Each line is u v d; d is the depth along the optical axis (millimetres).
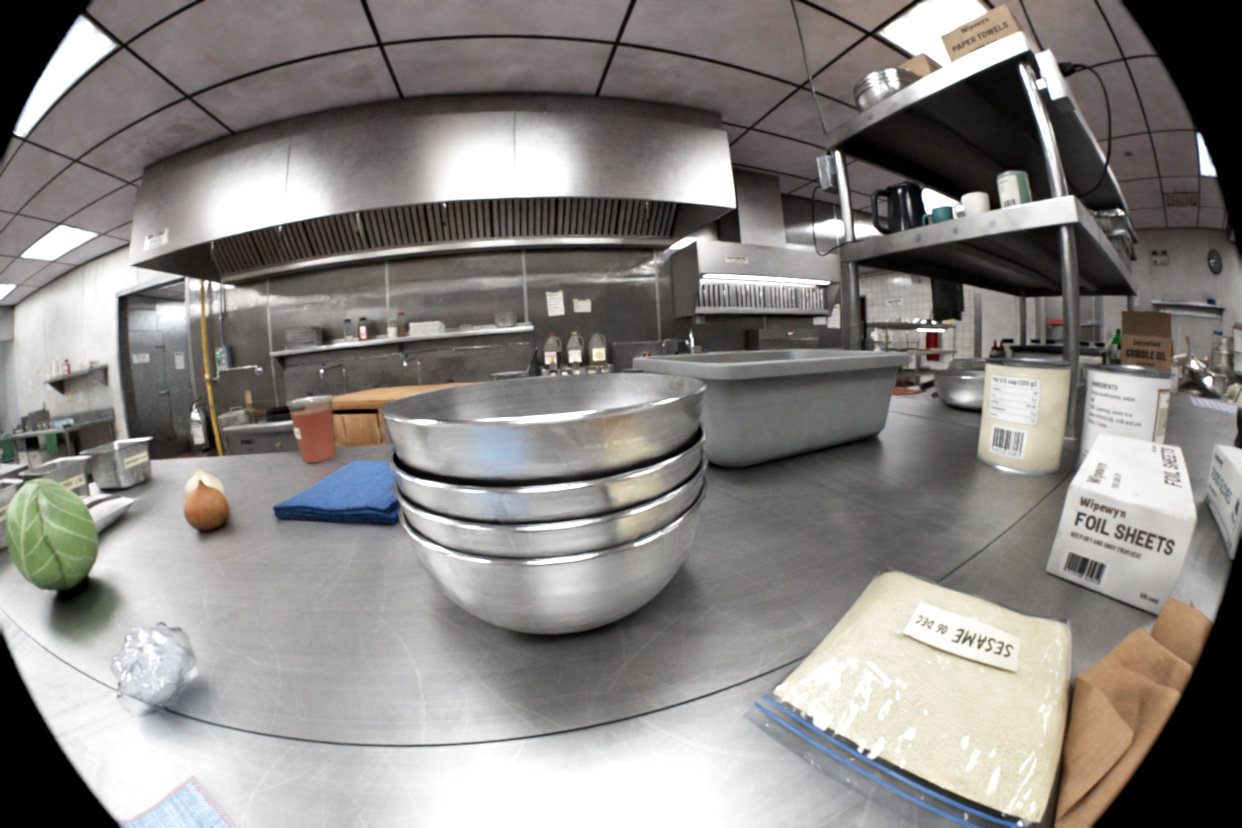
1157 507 104
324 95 1498
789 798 116
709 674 211
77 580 155
